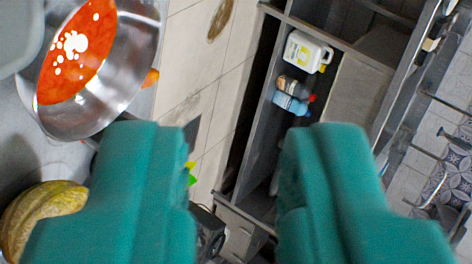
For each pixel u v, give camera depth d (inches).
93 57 31.81
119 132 3.25
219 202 174.91
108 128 3.35
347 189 2.85
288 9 130.96
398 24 147.08
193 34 117.66
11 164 32.55
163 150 3.13
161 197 2.78
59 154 35.85
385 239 2.52
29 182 34.74
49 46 25.16
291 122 175.15
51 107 30.72
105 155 3.07
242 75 148.56
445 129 152.81
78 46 30.24
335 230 2.62
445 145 154.81
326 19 154.91
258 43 146.93
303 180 2.94
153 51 32.41
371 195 2.85
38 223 2.59
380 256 2.42
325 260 2.45
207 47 125.38
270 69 140.75
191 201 160.36
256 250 187.81
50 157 35.24
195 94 131.77
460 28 129.75
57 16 25.58
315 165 3.05
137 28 32.12
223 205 174.42
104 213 2.62
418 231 2.58
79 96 32.16
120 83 32.95
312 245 2.54
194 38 118.80
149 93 41.15
